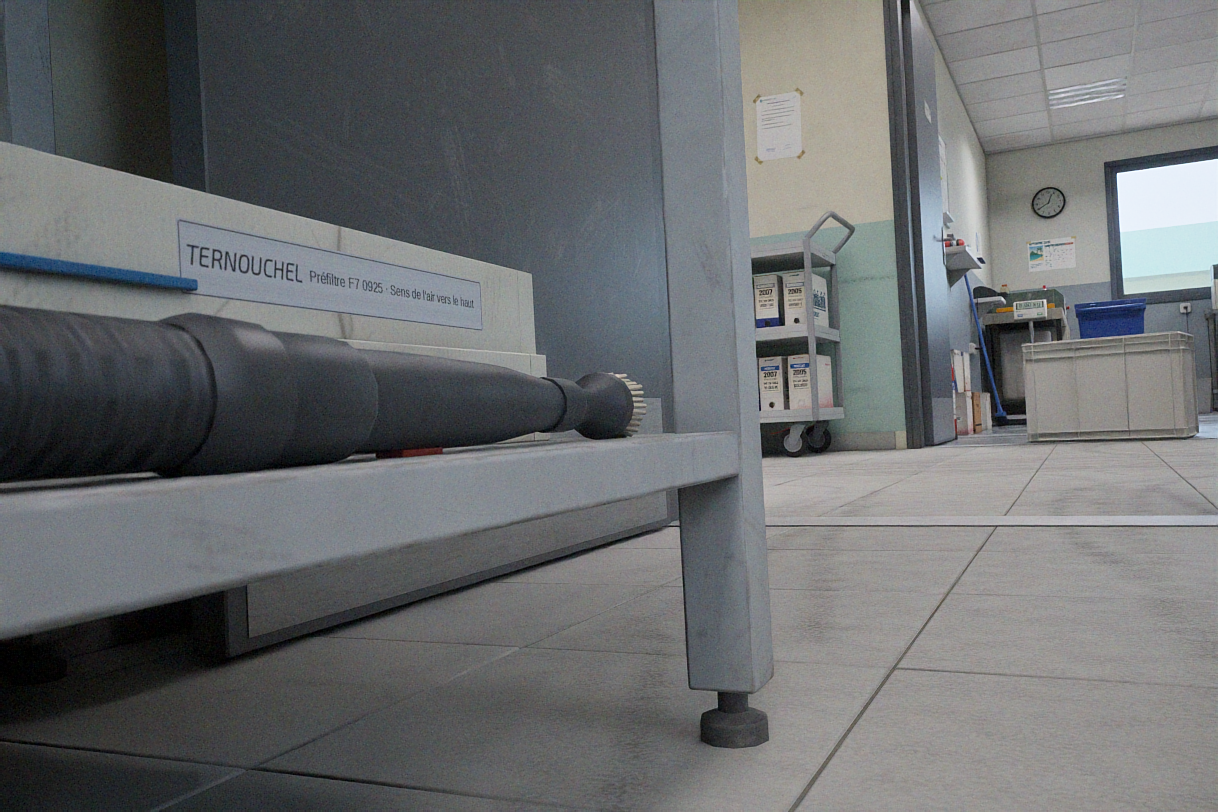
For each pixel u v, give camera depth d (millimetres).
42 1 848
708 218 567
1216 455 2955
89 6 972
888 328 4533
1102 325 7876
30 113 832
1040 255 10151
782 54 4736
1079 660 718
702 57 568
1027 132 9604
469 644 875
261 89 899
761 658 570
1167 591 956
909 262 4483
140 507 208
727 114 569
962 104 8545
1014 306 8552
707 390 567
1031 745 547
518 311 565
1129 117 9300
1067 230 10049
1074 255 10022
